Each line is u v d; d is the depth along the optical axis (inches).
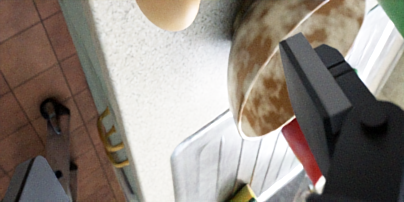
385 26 25.49
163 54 12.40
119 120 14.43
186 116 16.04
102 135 36.27
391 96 34.17
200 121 17.15
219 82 15.93
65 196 4.85
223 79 15.98
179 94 14.57
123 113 13.15
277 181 34.96
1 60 52.67
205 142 18.73
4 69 53.93
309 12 10.62
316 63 3.63
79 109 69.32
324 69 3.52
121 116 13.33
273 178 33.29
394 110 2.77
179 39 12.42
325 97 3.23
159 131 15.44
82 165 81.25
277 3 11.22
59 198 4.70
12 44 52.20
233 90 12.18
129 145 14.89
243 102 11.74
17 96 58.55
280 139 27.17
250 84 11.31
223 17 13.16
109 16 10.01
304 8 10.71
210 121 17.78
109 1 9.70
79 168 81.28
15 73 55.60
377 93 35.53
